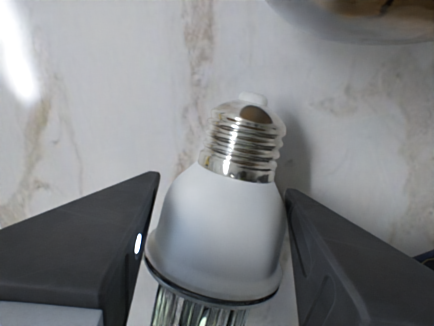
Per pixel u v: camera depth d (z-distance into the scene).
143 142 0.131
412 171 0.133
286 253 0.141
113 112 0.128
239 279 0.093
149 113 0.128
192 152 0.131
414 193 0.135
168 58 0.124
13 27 0.122
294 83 0.126
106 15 0.121
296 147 0.131
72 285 0.053
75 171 0.133
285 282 0.144
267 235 0.094
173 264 0.095
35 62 0.124
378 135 0.130
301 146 0.131
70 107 0.128
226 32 0.122
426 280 0.068
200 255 0.092
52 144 0.131
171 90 0.126
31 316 0.052
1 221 0.138
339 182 0.134
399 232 0.139
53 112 0.128
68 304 0.054
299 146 0.131
